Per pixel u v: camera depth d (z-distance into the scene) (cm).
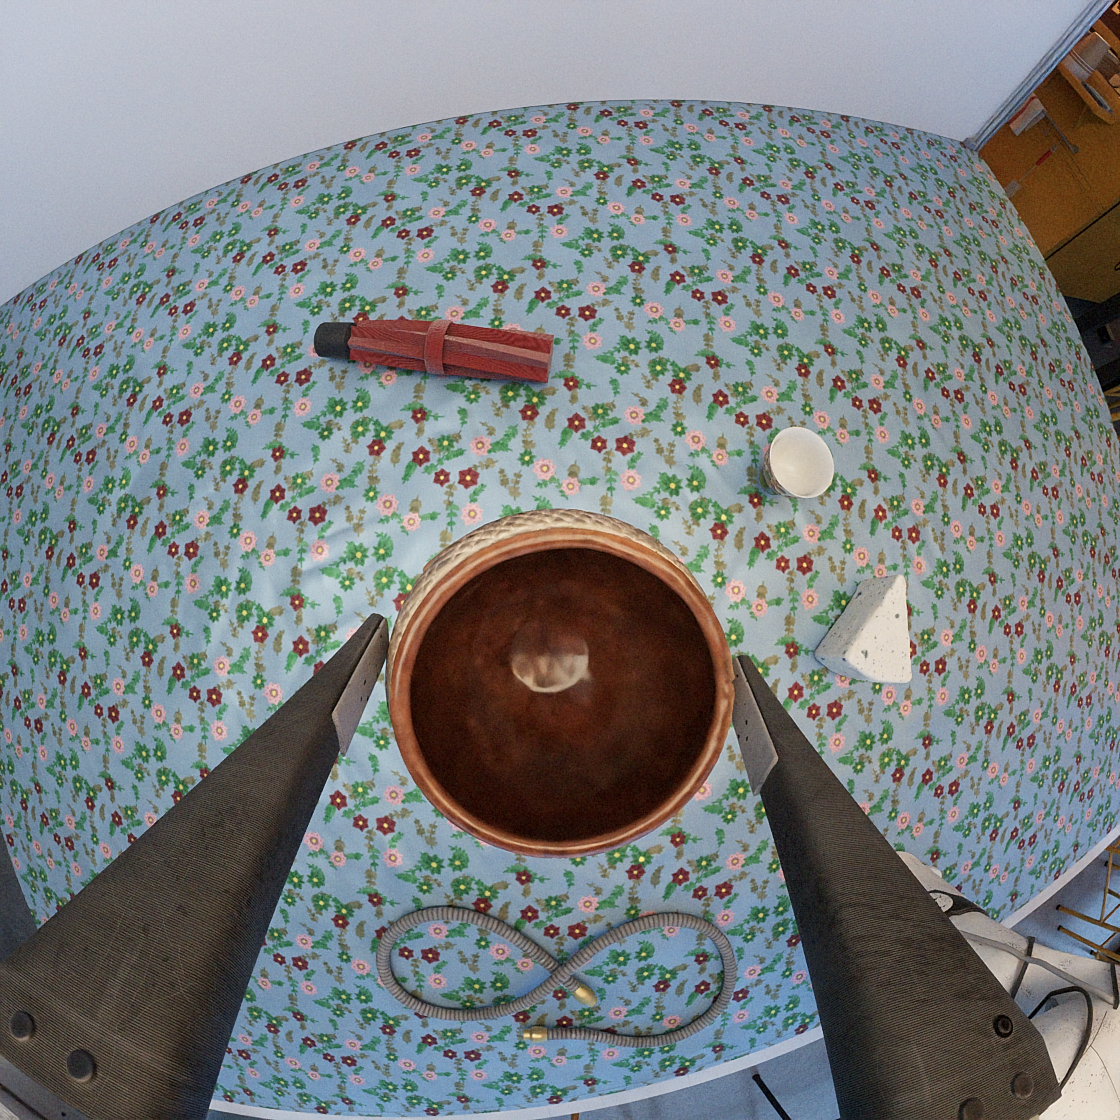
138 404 49.5
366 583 49.0
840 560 51.8
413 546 49.6
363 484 50.0
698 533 51.2
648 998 45.4
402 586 49.1
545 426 51.6
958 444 54.6
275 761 7.8
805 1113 104.4
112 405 49.3
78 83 26.7
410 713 10.4
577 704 16.0
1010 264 59.9
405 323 47.7
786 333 54.6
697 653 12.8
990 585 52.8
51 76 23.3
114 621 46.7
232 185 53.6
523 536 10.4
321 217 53.4
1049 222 98.6
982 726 50.8
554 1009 44.7
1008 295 58.8
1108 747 51.6
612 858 47.2
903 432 54.1
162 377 50.1
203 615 47.5
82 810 43.6
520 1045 43.9
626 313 53.6
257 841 6.4
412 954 44.8
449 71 48.1
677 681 13.8
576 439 51.6
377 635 11.6
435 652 13.5
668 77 54.3
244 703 46.8
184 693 46.5
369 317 52.0
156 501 48.5
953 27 37.9
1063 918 116.0
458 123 56.1
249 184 53.7
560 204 55.0
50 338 49.8
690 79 54.8
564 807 12.9
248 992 42.5
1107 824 50.3
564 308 53.3
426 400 51.3
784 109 60.1
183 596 47.6
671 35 46.7
